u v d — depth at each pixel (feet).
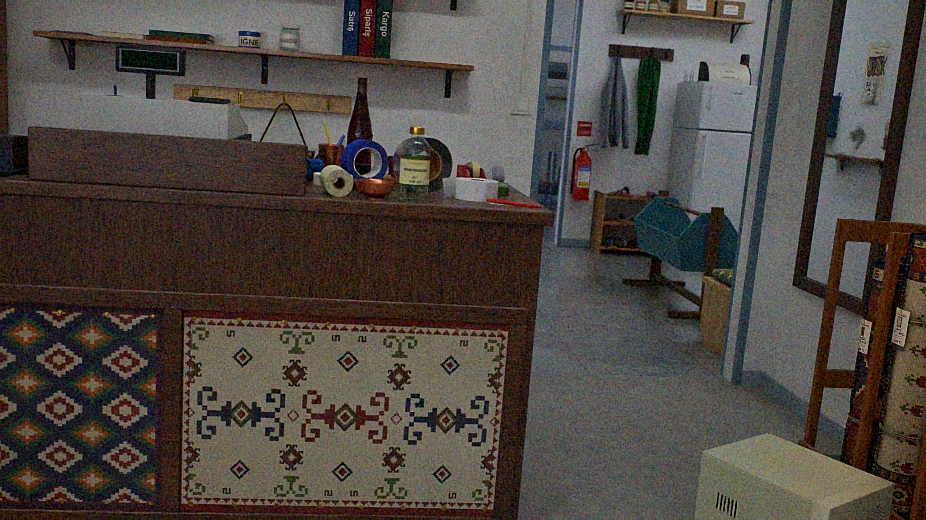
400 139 11.239
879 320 8.115
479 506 6.838
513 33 11.144
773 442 8.133
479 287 6.510
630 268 21.314
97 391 6.346
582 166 23.249
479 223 6.420
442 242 6.417
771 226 12.002
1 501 6.420
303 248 6.315
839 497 7.013
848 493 7.104
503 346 6.615
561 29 35.631
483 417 6.704
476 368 6.624
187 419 6.456
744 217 12.324
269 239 6.277
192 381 6.407
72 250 6.143
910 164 9.247
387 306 6.432
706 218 16.173
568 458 9.287
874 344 8.174
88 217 6.113
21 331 6.207
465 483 6.789
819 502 6.890
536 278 6.545
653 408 11.098
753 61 23.723
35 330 6.217
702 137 21.774
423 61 11.088
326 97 10.984
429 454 6.712
